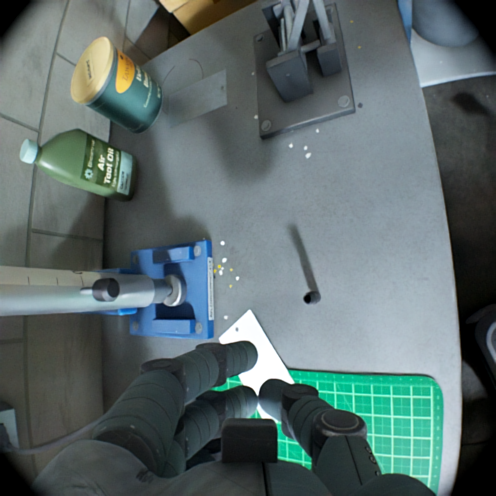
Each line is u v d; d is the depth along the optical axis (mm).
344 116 408
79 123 634
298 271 417
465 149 996
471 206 972
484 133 963
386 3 390
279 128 441
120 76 494
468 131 994
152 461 89
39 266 525
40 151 427
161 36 949
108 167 539
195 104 552
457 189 1001
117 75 488
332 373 376
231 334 456
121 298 363
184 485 59
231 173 493
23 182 507
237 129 498
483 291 924
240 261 466
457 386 303
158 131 597
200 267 477
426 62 926
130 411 106
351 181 394
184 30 1091
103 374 602
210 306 469
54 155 442
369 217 377
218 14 821
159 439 101
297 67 364
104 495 58
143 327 525
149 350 541
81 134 484
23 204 505
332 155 411
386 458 328
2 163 469
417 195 350
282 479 57
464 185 990
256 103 484
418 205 349
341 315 381
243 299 455
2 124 469
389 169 370
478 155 971
